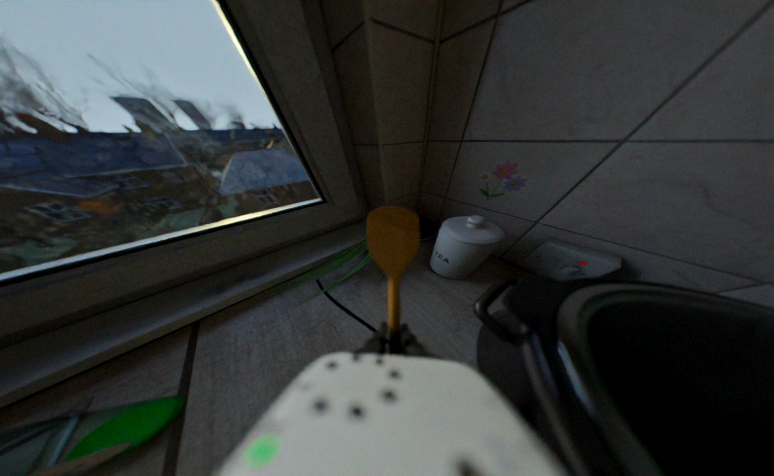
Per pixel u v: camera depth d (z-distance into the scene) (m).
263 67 0.195
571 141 0.192
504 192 0.280
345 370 0.075
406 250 0.155
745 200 0.139
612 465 0.070
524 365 0.119
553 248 0.249
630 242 0.205
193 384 0.206
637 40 0.133
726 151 0.133
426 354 0.104
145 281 0.252
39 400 0.199
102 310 0.258
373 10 0.169
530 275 0.161
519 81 0.192
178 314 0.251
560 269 0.260
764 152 0.124
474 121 0.249
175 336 0.258
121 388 0.205
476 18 0.187
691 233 0.169
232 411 0.184
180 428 0.181
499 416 0.055
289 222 0.335
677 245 0.180
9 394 0.181
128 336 0.225
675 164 0.153
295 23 0.183
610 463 0.070
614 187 0.188
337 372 0.073
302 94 0.224
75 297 0.217
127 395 0.199
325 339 0.245
